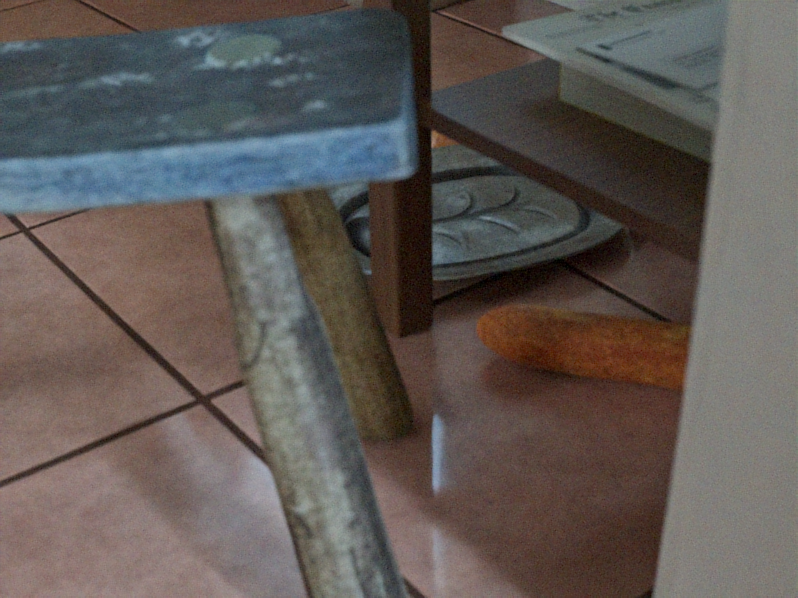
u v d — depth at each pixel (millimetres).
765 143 460
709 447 544
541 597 723
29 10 1717
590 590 727
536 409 883
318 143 555
